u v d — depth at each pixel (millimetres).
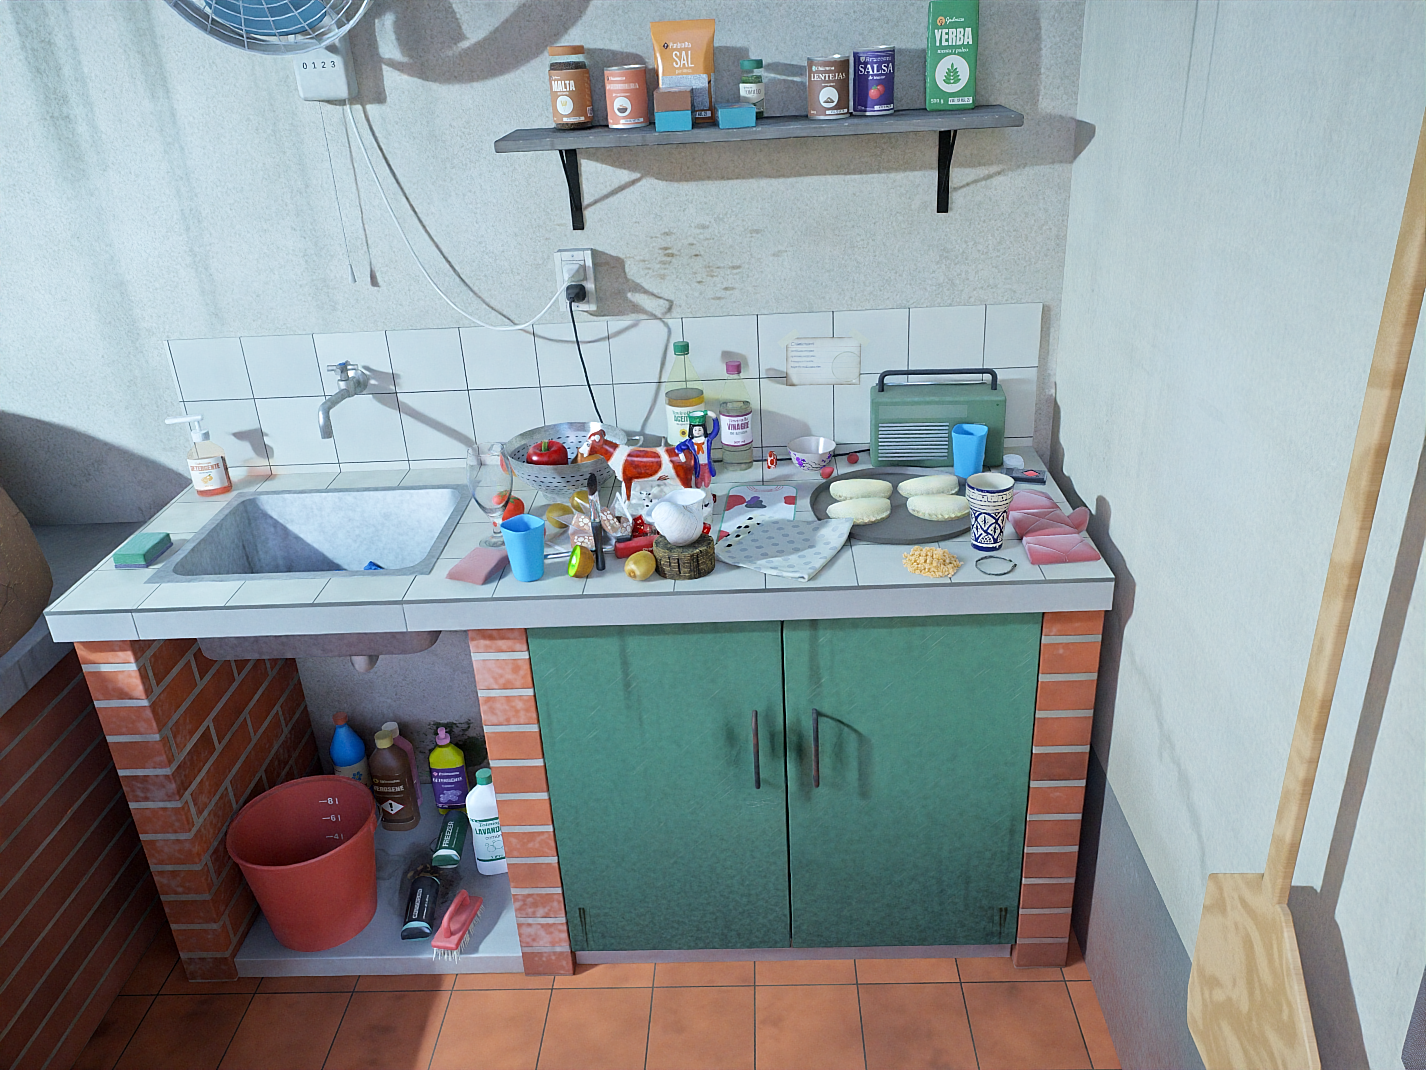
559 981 2235
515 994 2212
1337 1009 1205
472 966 2255
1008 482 1889
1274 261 1292
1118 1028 2003
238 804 2311
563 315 2254
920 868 2103
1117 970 1997
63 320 2287
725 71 2052
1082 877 2207
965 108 2004
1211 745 1529
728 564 1911
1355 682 1145
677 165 2125
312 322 2274
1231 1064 1320
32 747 2025
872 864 2102
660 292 2229
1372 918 1127
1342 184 1136
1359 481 997
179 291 2255
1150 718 1775
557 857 2118
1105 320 1936
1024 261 2183
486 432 2352
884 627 1885
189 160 2146
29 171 2163
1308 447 1227
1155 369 1697
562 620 1862
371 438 2365
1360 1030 1159
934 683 1929
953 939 2175
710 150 2112
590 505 1858
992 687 1929
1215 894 1354
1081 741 1971
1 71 2087
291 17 1879
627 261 2204
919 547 1894
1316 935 1247
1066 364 2195
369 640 2027
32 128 2129
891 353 2256
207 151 2138
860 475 2220
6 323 2293
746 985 2202
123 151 2142
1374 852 1119
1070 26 2005
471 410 2332
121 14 2040
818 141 2099
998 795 2026
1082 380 2089
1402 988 1077
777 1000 2166
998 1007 2124
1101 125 1921
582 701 1965
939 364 2263
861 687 1936
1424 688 1023
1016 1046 2044
